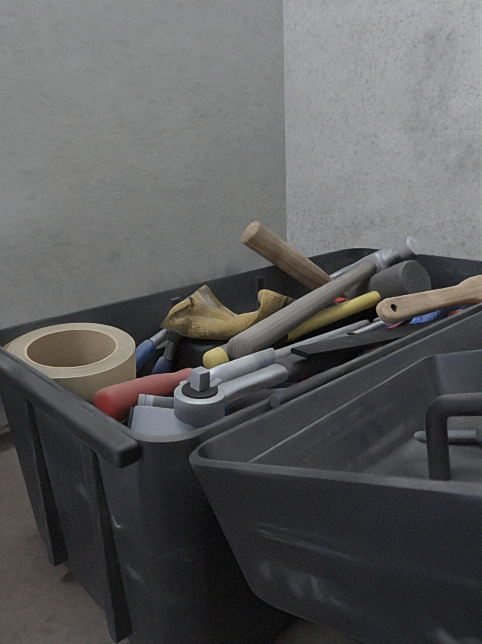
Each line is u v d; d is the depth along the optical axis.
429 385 0.396
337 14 0.891
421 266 0.678
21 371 0.396
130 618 0.384
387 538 0.174
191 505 0.306
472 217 0.810
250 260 1.024
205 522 0.315
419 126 0.836
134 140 0.806
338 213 0.982
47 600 0.450
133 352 0.476
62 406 0.336
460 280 0.714
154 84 0.812
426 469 0.325
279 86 0.994
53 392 0.357
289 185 1.049
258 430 0.301
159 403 0.405
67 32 0.708
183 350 0.590
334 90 0.928
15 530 0.537
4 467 0.650
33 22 0.677
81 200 0.765
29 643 0.410
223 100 0.909
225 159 0.936
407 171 0.867
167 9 0.804
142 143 0.816
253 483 0.219
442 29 0.778
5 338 0.495
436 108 0.811
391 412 0.363
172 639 0.345
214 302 0.644
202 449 0.273
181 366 0.601
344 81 0.911
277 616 0.395
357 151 0.924
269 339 0.530
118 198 0.805
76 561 0.449
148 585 0.338
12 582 0.471
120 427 0.303
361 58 0.879
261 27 0.938
